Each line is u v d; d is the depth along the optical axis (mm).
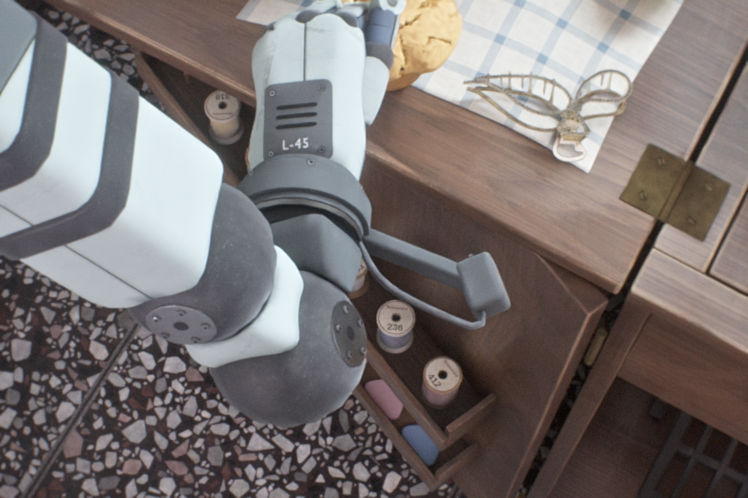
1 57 491
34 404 1621
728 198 888
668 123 907
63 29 1798
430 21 865
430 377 1173
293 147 696
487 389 1182
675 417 1542
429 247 1082
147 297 582
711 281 868
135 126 545
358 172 711
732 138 904
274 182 673
